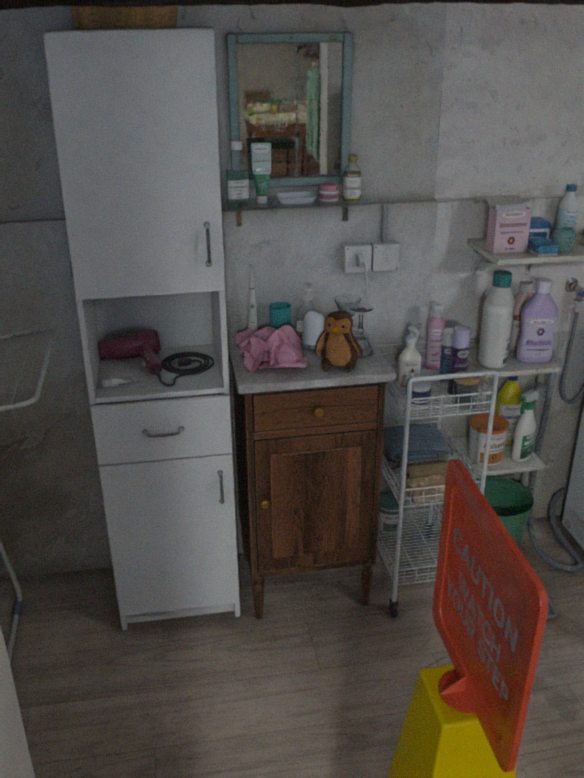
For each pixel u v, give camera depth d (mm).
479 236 2415
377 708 2162
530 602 707
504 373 2379
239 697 2202
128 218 1864
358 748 2042
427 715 910
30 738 2071
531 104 2286
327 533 2362
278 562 2384
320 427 2198
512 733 768
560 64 2247
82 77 1707
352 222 2325
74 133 1757
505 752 790
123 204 1847
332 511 2328
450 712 878
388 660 2325
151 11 1754
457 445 2507
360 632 2433
